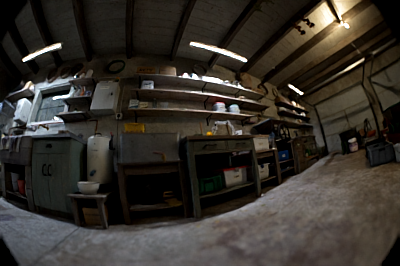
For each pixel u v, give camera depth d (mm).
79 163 887
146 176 1482
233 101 2192
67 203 591
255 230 615
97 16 812
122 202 850
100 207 681
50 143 631
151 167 1062
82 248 307
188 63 2265
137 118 1627
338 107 2600
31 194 359
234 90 2330
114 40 1412
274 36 1605
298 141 2167
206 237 645
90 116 1314
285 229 506
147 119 1681
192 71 2224
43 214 388
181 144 1336
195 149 1167
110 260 313
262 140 1764
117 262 316
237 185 1395
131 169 987
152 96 1722
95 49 1401
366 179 394
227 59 2413
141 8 1010
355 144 1513
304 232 392
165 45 1868
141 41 1642
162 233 718
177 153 1184
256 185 1353
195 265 376
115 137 1444
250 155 1582
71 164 736
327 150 3130
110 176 1061
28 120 718
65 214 569
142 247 508
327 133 3158
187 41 1858
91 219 654
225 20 1435
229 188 1305
